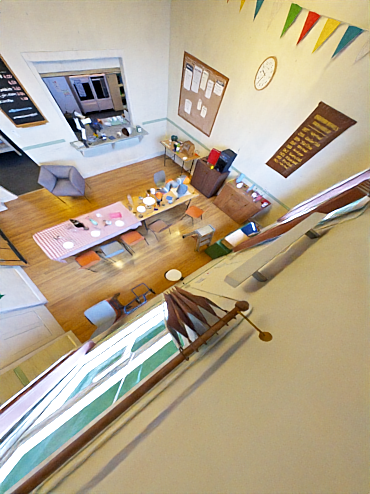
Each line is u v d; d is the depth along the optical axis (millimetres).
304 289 424
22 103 1999
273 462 165
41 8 1517
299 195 2483
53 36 1691
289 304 400
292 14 1378
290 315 360
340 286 355
